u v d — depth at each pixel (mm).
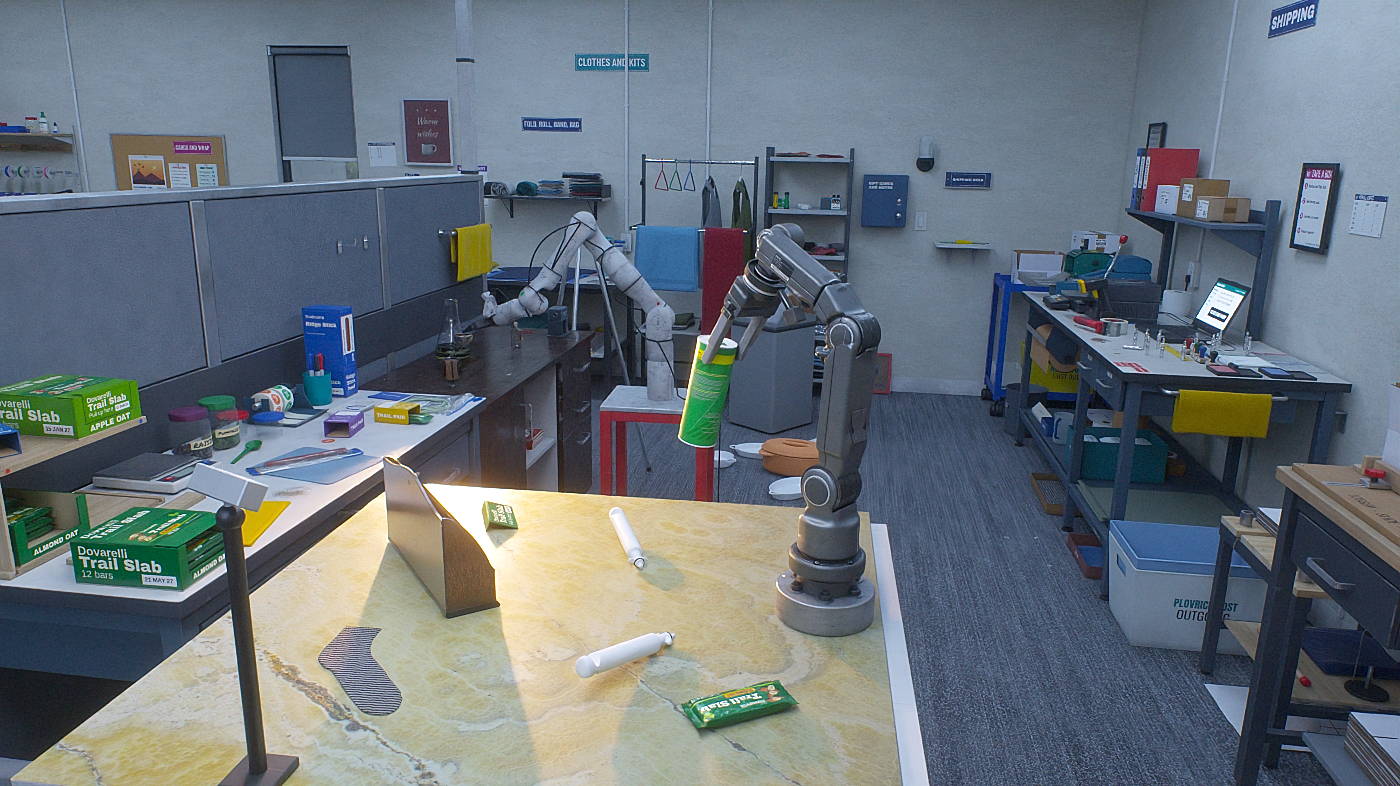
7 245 1760
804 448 4651
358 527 1713
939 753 2541
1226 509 3748
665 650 1312
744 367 5422
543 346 3740
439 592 1401
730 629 1373
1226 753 2565
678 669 1264
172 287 2198
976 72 5883
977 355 6302
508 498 1869
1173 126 5043
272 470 2071
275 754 1053
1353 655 2684
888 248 6222
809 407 5560
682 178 6317
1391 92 3009
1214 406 3121
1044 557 3802
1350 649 2717
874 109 6027
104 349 2006
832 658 1299
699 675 1251
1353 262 3178
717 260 5684
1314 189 3431
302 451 2207
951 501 4400
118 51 6706
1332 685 2543
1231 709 2759
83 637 1624
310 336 2657
